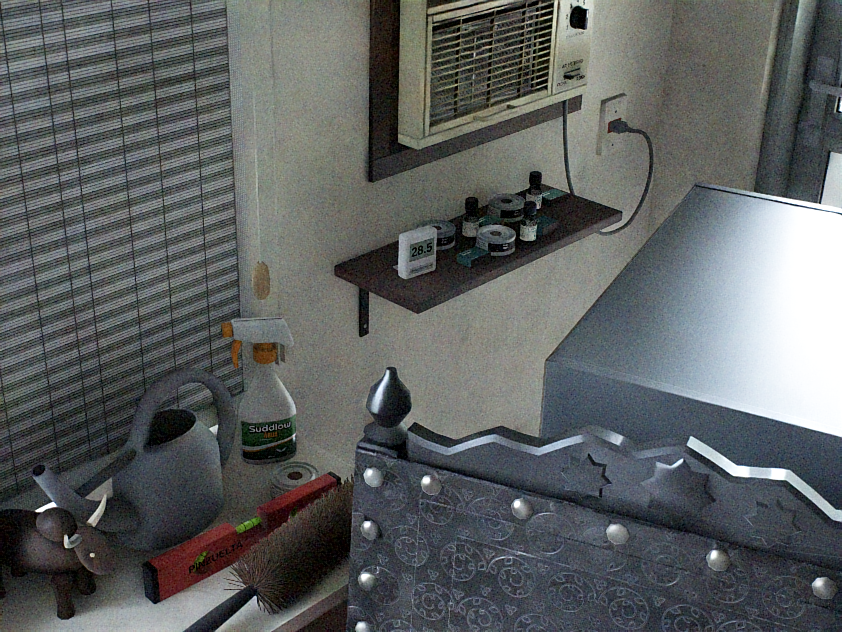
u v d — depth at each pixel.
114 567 1.614
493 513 1.202
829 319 1.461
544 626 1.219
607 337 1.408
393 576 1.271
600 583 1.179
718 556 1.120
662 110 2.748
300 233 2.063
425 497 1.225
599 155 2.633
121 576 1.599
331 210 2.098
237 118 1.692
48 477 1.481
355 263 2.155
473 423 2.629
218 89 1.655
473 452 1.203
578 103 2.493
